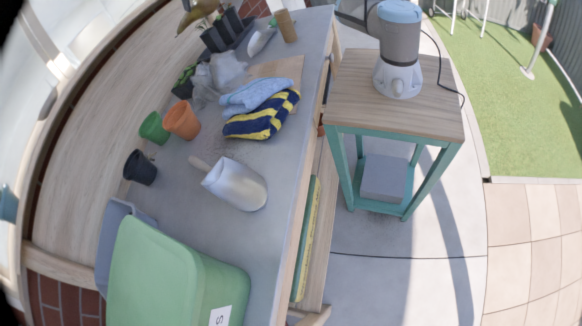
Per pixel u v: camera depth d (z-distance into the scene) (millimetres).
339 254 1068
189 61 696
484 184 996
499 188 950
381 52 389
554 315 369
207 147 457
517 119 1083
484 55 1449
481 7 1582
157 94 577
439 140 394
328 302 958
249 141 428
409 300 857
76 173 304
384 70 414
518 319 538
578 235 505
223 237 343
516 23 1442
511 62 1331
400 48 342
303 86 466
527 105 1095
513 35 1518
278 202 349
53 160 223
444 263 889
